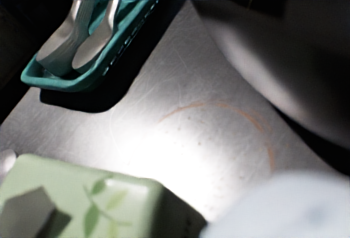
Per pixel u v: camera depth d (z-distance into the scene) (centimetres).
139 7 23.7
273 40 7.2
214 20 9.9
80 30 26.5
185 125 17.5
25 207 8.5
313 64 6.6
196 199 14.2
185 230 9.8
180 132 17.3
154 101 20.0
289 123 14.6
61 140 21.9
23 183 11.0
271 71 8.7
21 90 196.2
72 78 26.6
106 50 21.3
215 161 15.1
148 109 19.8
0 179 21.4
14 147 24.4
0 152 25.1
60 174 10.3
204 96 18.3
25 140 24.3
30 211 8.7
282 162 13.5
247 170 14.1
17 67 190.7
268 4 20.6
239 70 12.0
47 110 25.6
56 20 212.9
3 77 185.6
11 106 188.2
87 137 20.7
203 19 11.7
